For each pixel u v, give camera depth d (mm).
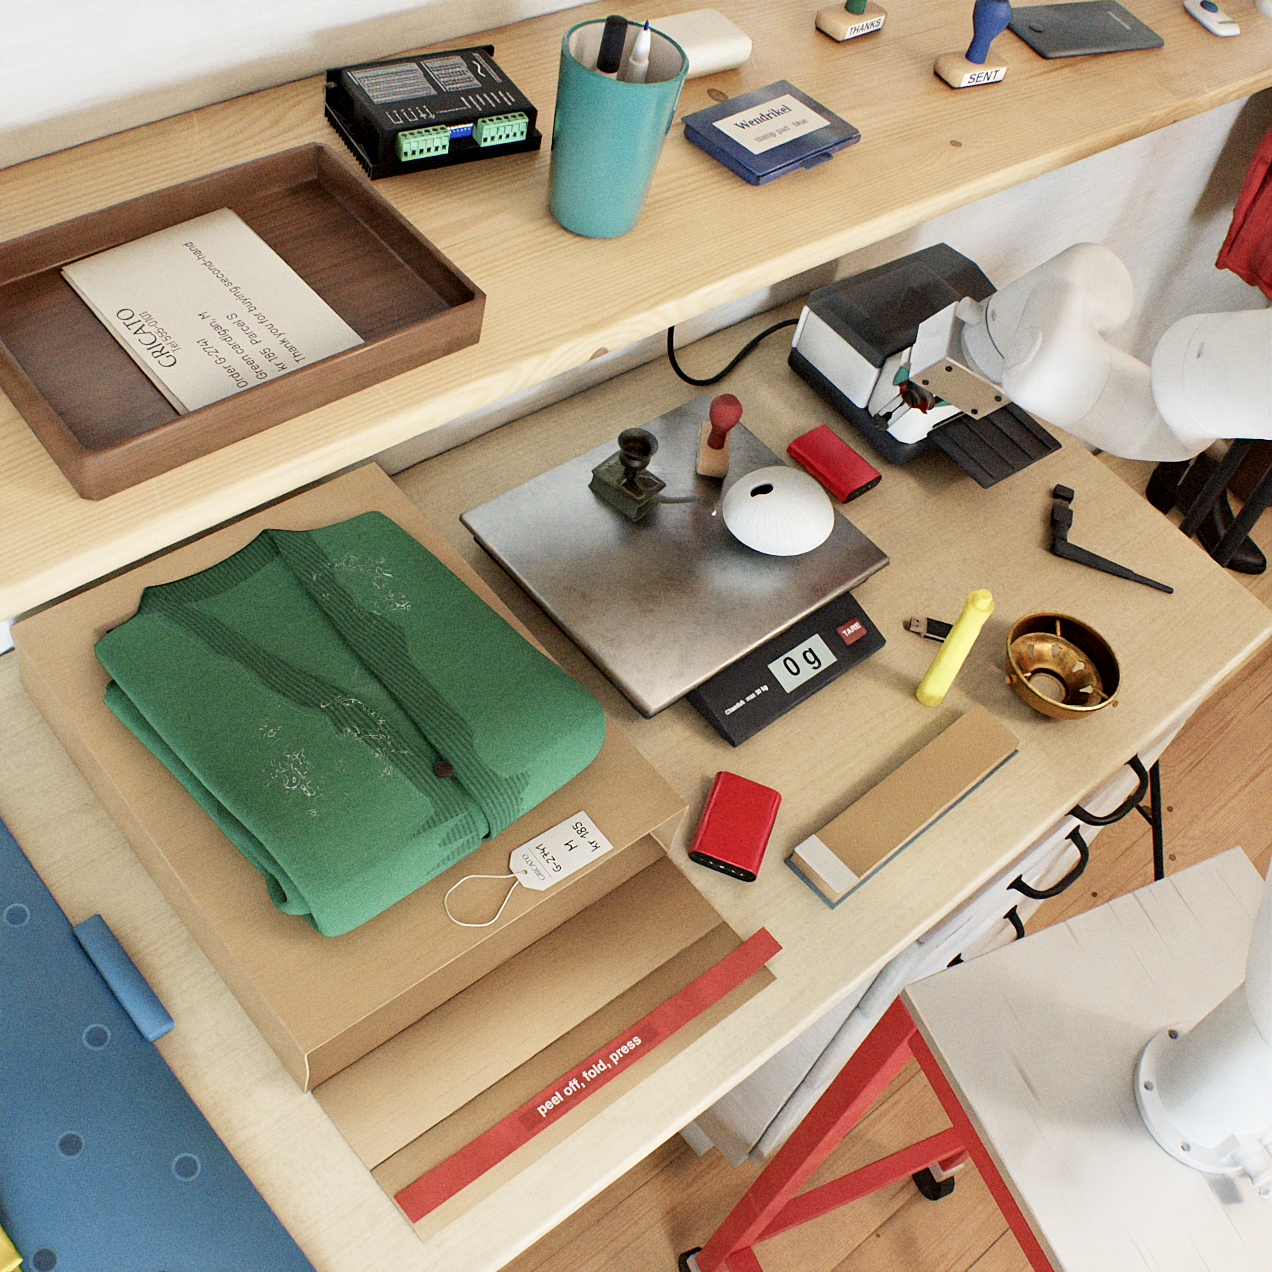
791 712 1252
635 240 901
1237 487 2716
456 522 1313
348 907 949
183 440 707
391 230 834
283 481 740
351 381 763
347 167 845
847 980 1104
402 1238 926
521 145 931
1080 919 1226
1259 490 1756
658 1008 1058
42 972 977
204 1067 971
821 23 1108
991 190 1045
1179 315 2606
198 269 798
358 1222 927
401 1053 1002
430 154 885
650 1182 1870
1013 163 1048
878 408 1441
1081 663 1351
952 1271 1863
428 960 978
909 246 1709
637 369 1484
